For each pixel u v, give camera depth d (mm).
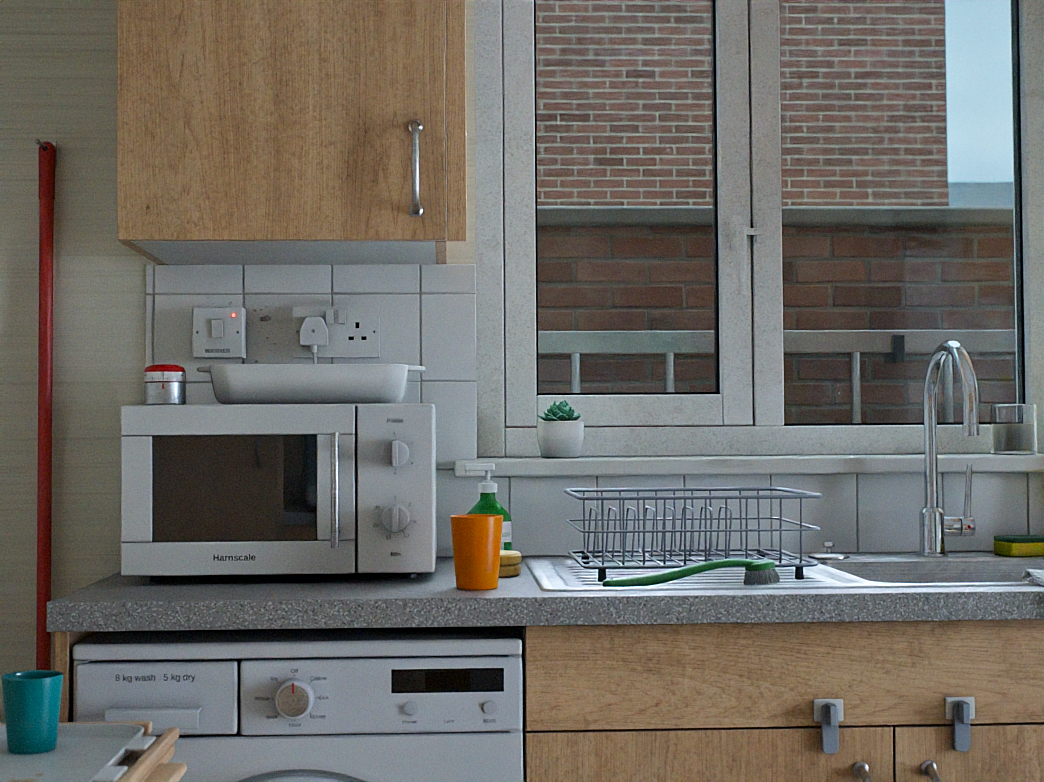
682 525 2345
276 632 2020
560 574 2246
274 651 1925
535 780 1938
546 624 1907
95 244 2508
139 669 1914
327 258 2435
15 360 2496
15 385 2495
